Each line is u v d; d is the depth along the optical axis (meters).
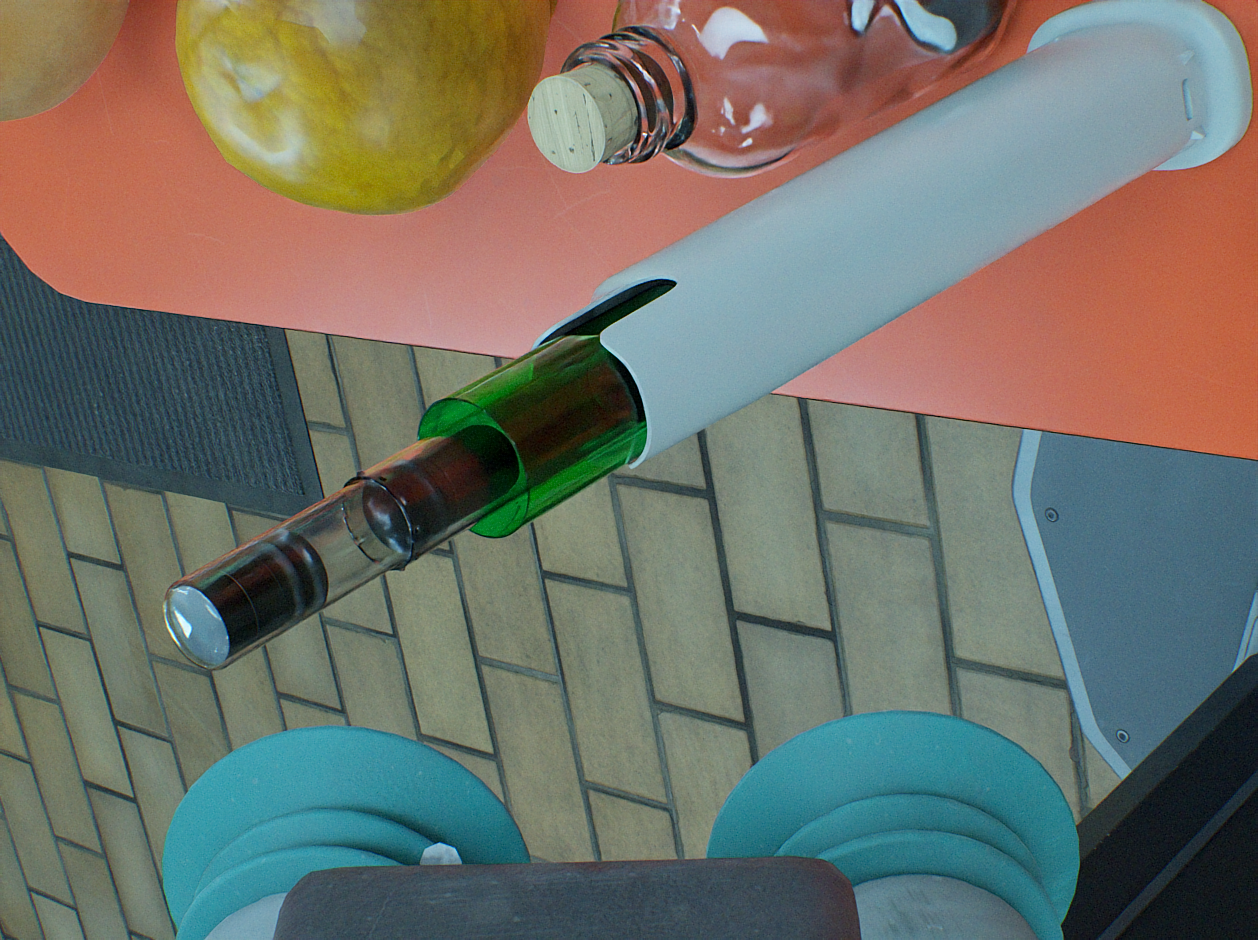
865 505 1.677
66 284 0.636
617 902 0.124
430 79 0.414
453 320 0.537
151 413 2.218
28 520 2.461
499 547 1.964
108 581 2.403
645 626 1.884
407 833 0.193
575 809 2.041
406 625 2.094
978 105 0.352
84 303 2.219
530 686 2.013
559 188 0.498
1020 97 0.354
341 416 2.034
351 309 0.560
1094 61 0.367
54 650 2.537
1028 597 1.612
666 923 0.122
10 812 2.770
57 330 2.269
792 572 1.752
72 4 0.520
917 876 0.184
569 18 0.477
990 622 1.644
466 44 0.416
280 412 2.082
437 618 2.060
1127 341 0.420
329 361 2.014
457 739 2.113
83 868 2.702
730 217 0.325
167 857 0.203
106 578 2.403
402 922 0.123
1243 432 0.412
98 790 2.600
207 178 0.576
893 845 0.186
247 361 2.084
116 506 2.334
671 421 0.291
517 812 2.098
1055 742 1.649
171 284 0.604
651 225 0.485
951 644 1.676
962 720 0.197
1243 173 0.391
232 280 0.586
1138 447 1.186
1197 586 1.196
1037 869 0.195
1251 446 0.412
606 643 1.924
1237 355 0.406
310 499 2.109
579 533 1.891
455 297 0.534
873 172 0.330
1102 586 1.237
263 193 0.564
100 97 0.592
